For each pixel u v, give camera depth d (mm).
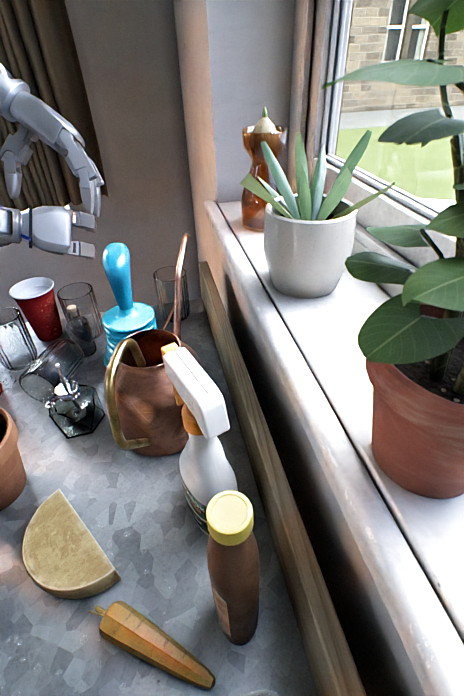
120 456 542
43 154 1037
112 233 1309
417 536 244
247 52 639
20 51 903
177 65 1065
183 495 492
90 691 342
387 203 478
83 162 506
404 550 238
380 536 245
